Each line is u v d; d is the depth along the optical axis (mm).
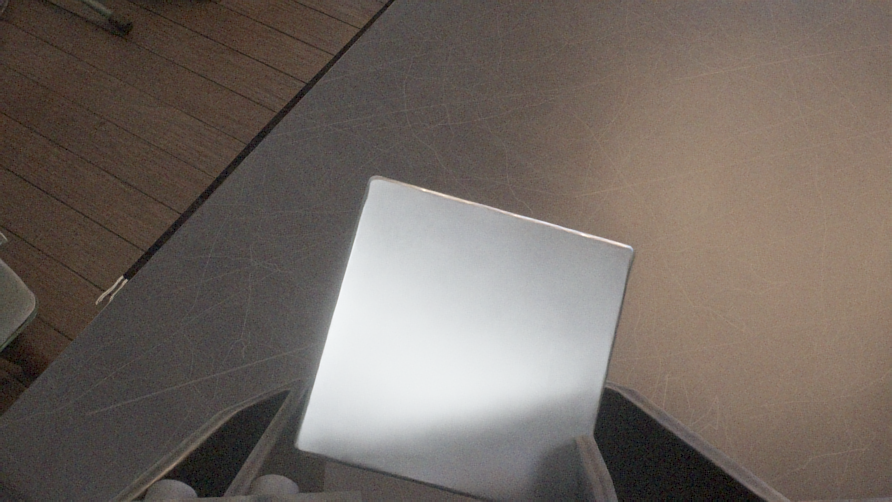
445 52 376
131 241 1165
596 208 322
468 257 90
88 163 1252
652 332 290
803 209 319
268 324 295
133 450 269
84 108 1320
